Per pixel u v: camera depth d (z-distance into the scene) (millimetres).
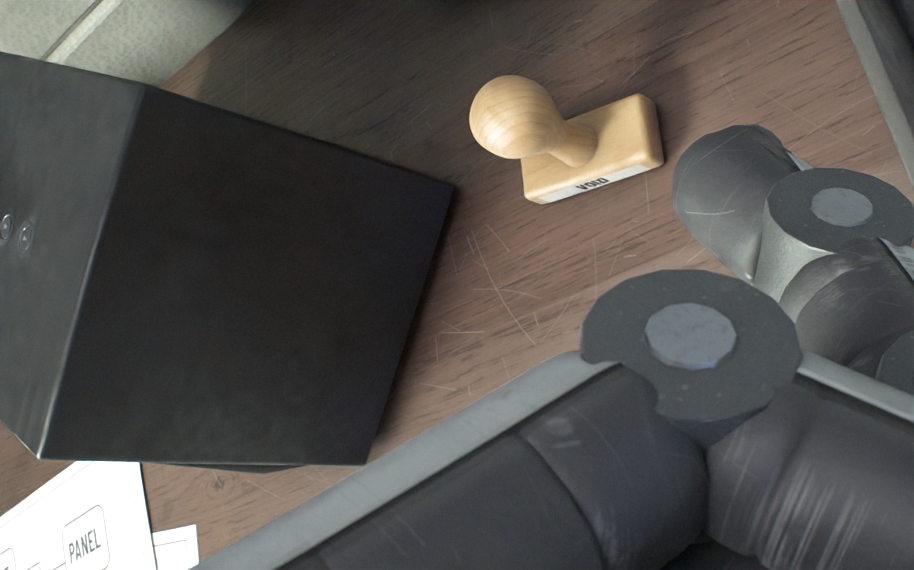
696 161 137
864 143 329
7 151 391
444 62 473
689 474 69
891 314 105
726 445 70
